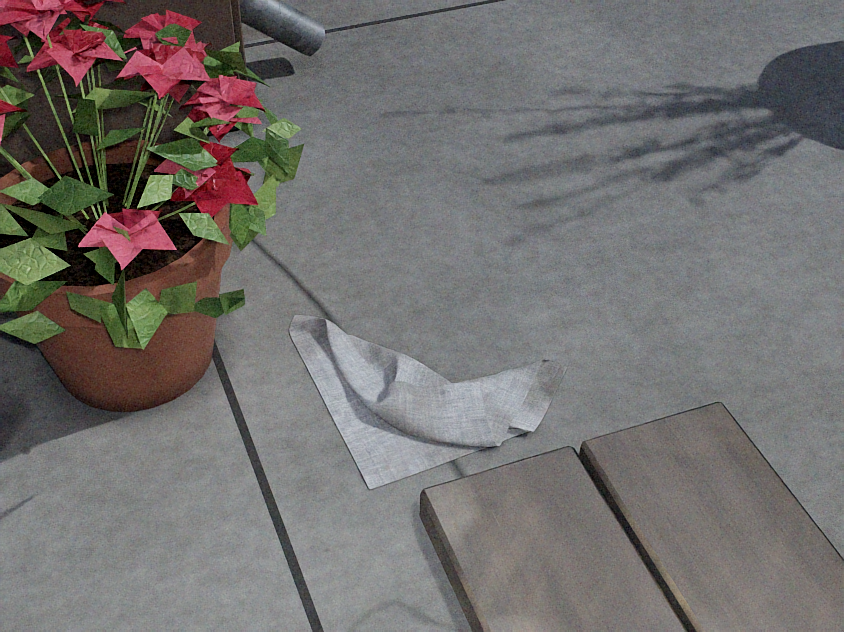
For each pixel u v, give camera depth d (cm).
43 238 123.2
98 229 119.1
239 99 130.7
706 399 154.9
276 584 132.0
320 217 182.8
